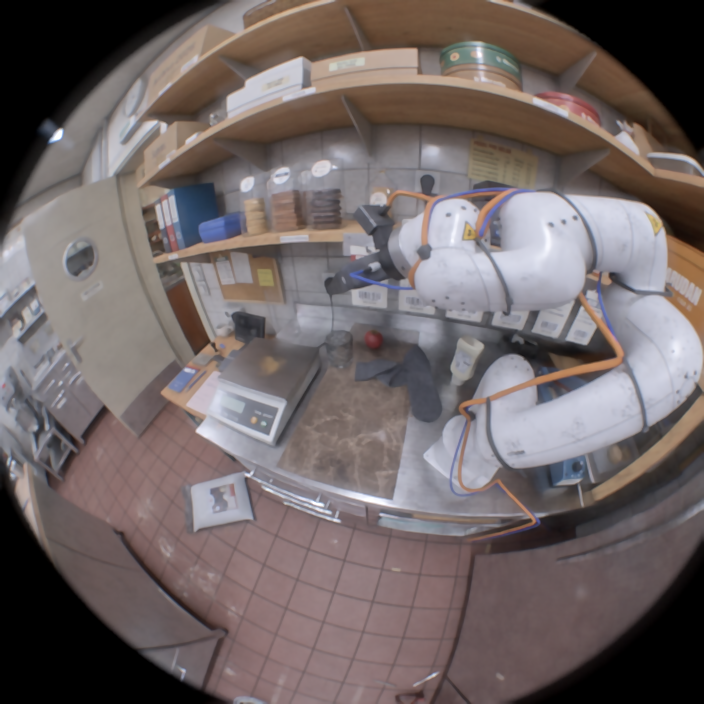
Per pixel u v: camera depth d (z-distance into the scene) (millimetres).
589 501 270
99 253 646
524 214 139
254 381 504
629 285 114
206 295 992
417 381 596
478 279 160
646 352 77
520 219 143
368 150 446
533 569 314
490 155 397
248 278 843
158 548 562
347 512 653
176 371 1593
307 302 874
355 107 295
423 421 509
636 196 222
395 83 191
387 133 427
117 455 953
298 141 474
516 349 683
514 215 149
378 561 792
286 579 670
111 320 886
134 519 631
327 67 182
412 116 339
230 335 1042
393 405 547
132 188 703
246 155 431
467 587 618
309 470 407
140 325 1162
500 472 387
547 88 164
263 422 446
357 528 944
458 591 609
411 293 443
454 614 498
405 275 253
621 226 86
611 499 246
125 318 1010
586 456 350
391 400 560
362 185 549
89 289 644
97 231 563
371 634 442
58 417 553
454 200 179
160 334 1375
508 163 394
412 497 365
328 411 531
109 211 592
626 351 114
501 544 781
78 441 828
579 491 300
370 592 650
